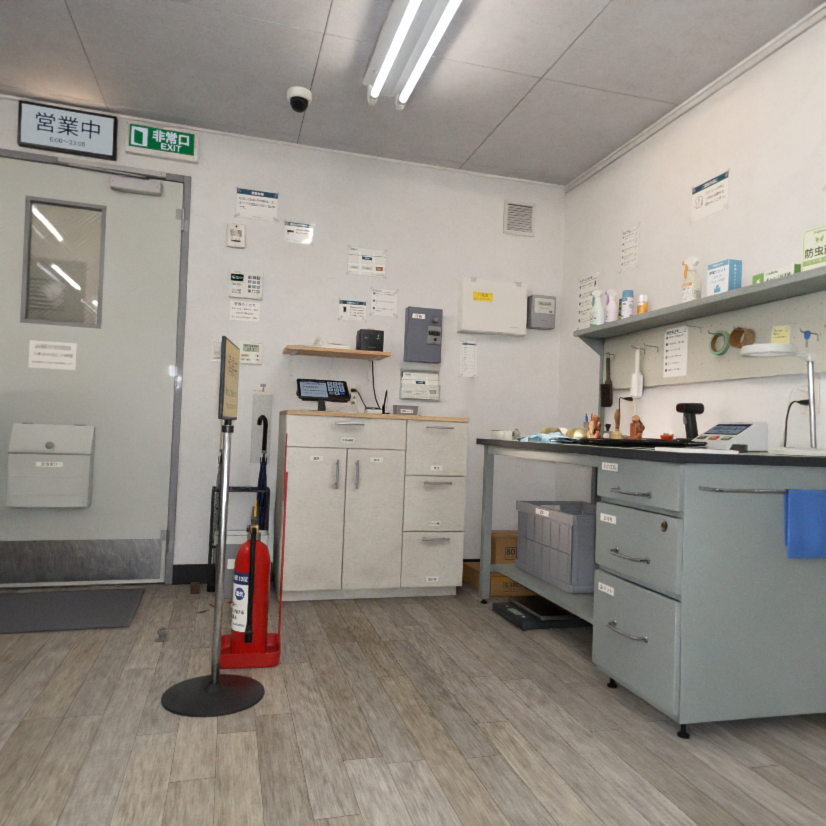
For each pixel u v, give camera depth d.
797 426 2.351
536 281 4.010
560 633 2.838
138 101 3.222
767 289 2.259
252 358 3.524
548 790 1.596
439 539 3.275
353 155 3.697
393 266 3.763
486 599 3.353
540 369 4.011
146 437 3.392
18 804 1.470
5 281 3.228
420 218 3.811
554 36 2.559
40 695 2.029
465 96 3.031
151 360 3.403
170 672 2.237
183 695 2.019
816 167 2.332
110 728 1.828
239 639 2.351
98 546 3.325
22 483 3.159
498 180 3.948
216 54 2.780
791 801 1.608
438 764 1.694
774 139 2.518
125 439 3.365
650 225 3.227
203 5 2.463
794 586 1.992
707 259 2.830
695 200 2.921
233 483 3.507
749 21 2.440
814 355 2.132
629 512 2.110
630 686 2.071
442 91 2.995
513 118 3.223
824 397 2.252
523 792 1.582
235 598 2.369
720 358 2.681
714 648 1.912
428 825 1.437
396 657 2.457
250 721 1.894
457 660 2.452
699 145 2.918
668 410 3.028
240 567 2.362
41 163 3.278
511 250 3.967
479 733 1.874
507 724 1.939
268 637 2.518
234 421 3.512
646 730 1.944
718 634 1.916
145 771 1.614
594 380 3.648
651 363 3.112
